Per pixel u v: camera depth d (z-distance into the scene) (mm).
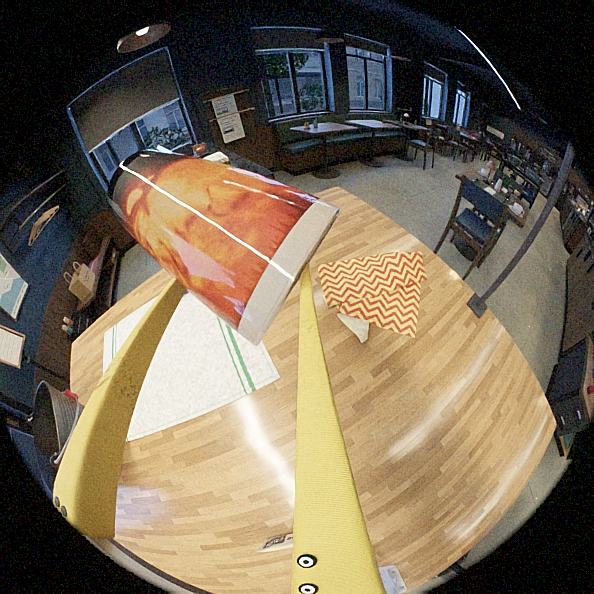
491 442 243
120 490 242
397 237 600
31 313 603
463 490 202
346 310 471
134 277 1973
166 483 284
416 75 1934
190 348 472
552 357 806
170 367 448
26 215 498
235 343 468
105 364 466
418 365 390
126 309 584
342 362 421
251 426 367
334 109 2315
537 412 219
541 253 1461
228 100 1600
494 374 330
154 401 400
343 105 2289
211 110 1630
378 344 430
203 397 403
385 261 518
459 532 127
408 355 406
